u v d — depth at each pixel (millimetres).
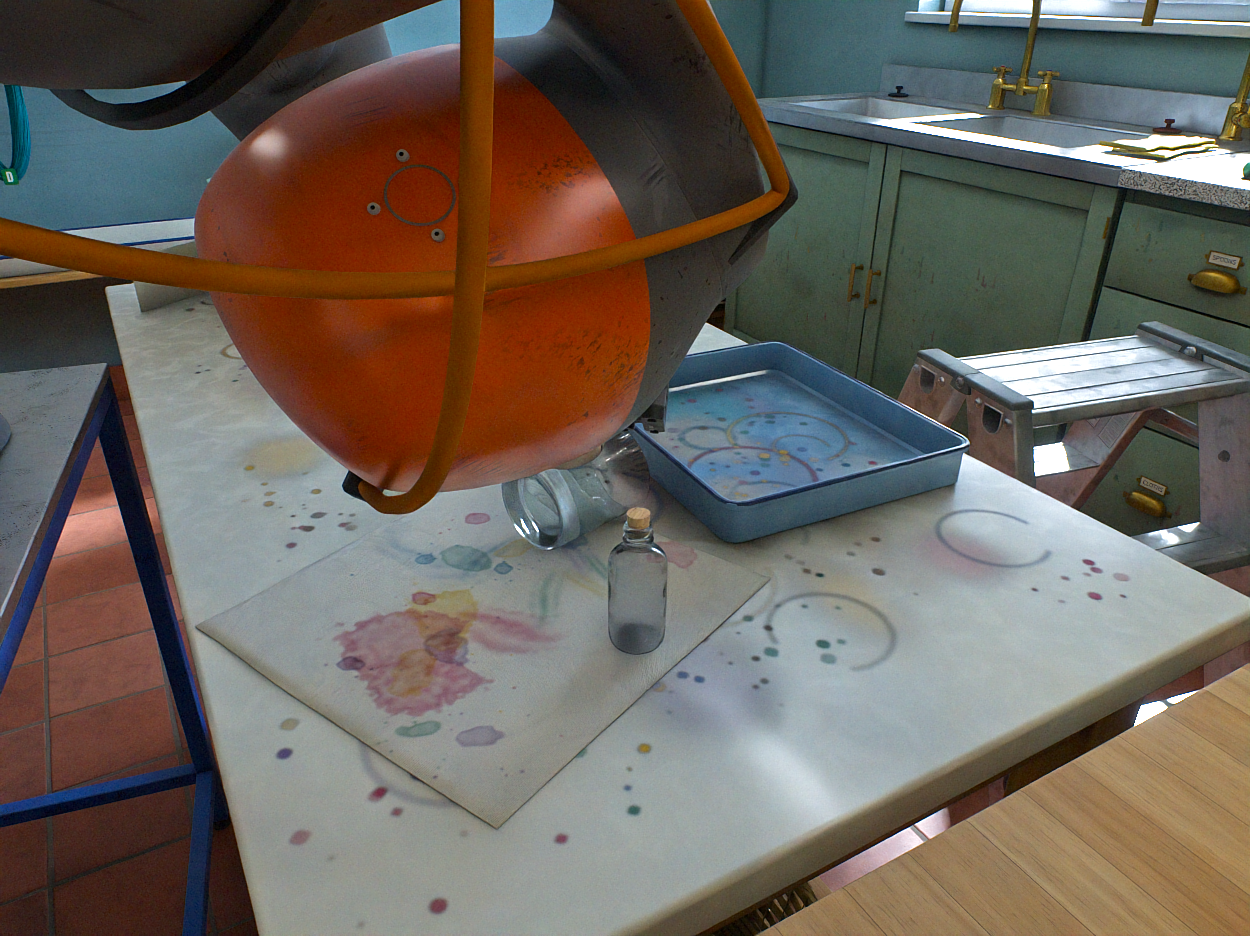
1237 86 2237
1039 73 2598
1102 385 1227
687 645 631
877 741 554
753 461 871
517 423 243
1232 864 454
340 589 687
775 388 1029
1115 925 424
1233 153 2052
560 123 243
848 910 430
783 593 689
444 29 3060
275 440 913
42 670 1848
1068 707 585
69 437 960
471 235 153
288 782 523
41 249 133
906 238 2449
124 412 2953
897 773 532
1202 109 2289
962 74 2872
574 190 238
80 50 134
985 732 562
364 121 225
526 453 258
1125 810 484
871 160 2482
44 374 1113
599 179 243
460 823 498
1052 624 657
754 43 3653
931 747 550
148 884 1411
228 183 226
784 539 756
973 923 425
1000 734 560
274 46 141
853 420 955
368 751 544
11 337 2810
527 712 572
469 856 479
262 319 222
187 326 1212
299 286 164
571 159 240
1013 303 2203
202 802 1382
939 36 2950
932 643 637
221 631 641
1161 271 1871
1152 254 1879
